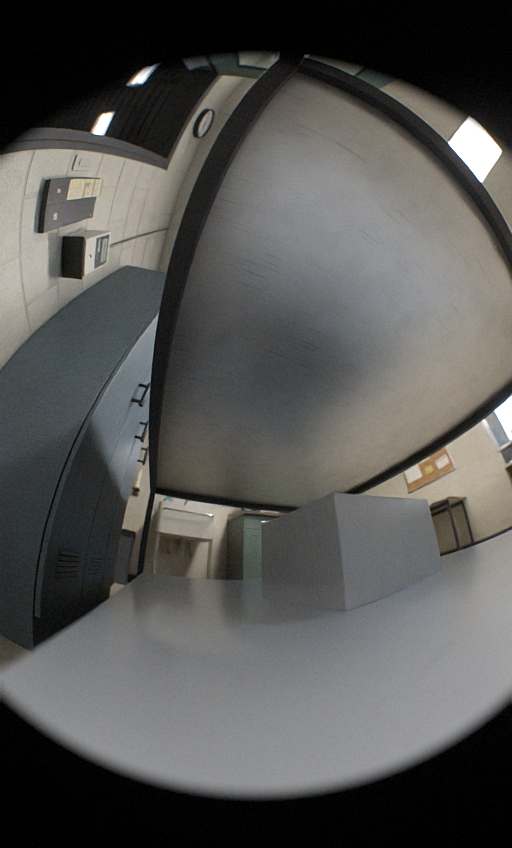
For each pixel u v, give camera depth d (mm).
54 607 258
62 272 535
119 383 668
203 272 357
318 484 1233
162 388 565
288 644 146
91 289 792
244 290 393
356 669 77
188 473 1098
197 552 2240
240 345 503
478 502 1828
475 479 1962
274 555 488
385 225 256
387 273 338
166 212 1161
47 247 376
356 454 946
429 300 366
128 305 824
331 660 99
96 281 838
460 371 523
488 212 124
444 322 403
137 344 737
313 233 294
